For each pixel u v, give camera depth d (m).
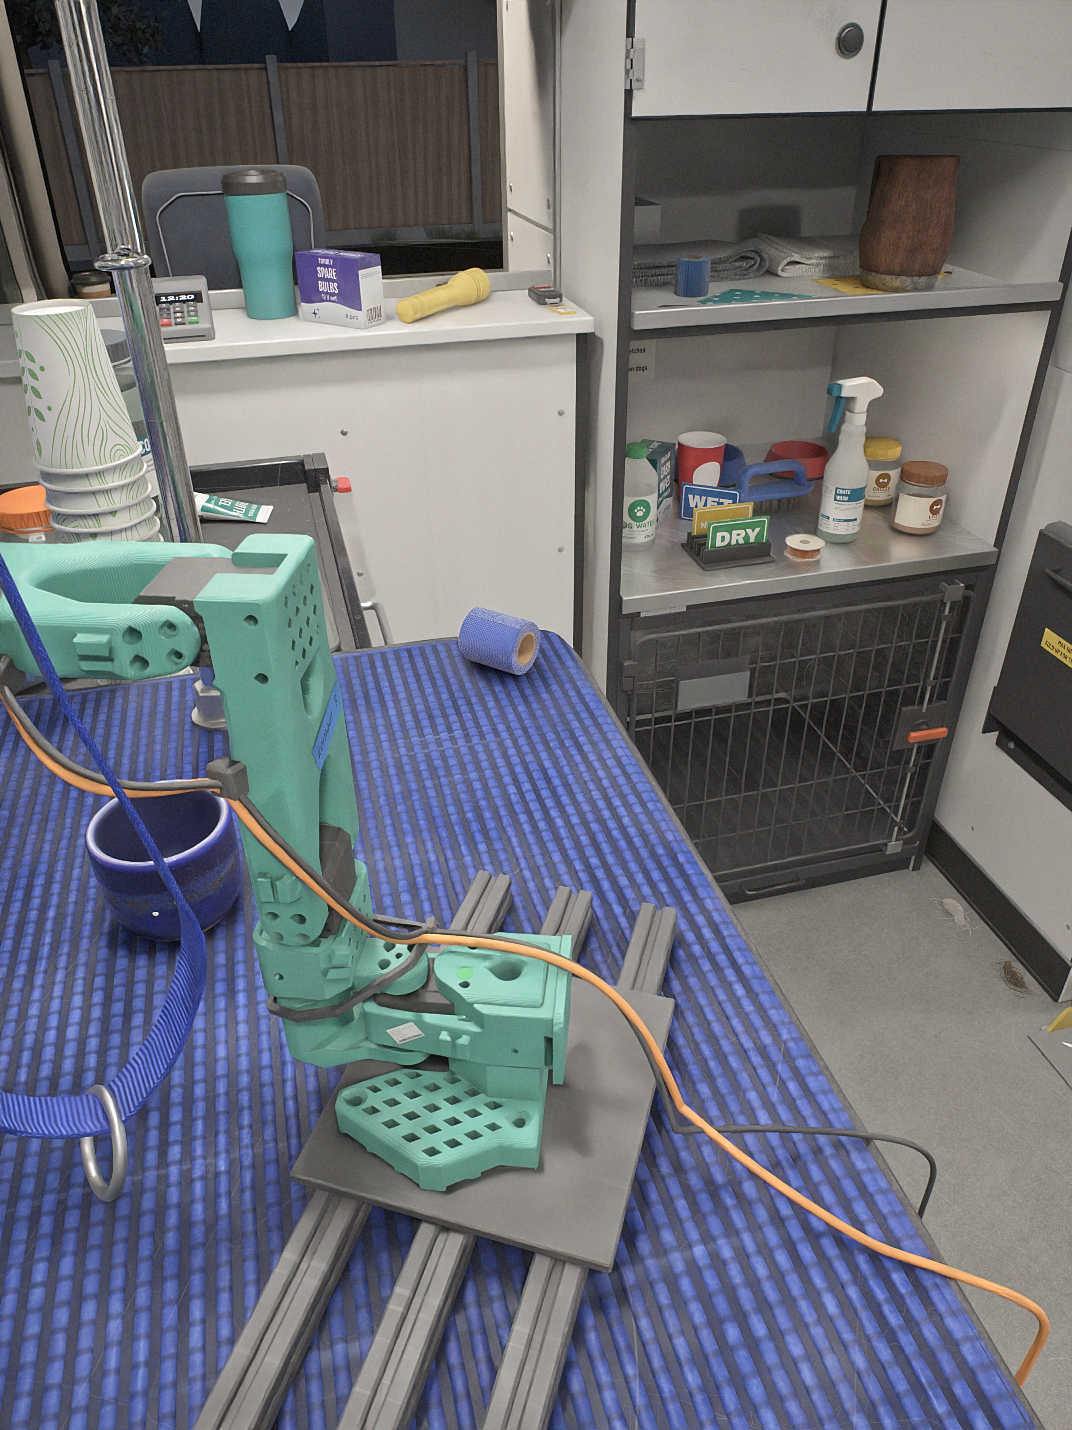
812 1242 0.421
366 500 1.438
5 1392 0.376
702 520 1.669
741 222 1.897
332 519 1.202
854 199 1.928
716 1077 0.488
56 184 11.323
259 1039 0.510
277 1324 0.378
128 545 0.354
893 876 2.080
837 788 2.212
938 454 1.803
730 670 1.677
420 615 1.556
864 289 1.526
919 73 1.254
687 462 1.804
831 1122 0.467
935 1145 1.570
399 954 0.422
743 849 2.050
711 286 1.557
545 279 1.526
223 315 1.403
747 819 2.130
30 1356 0.385
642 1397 0.372
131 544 0.355
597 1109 0.444
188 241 1.413
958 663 1.797
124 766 0.706
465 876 0.610
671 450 1.744
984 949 1.909
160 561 0.350
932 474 1.683
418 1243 0.400
